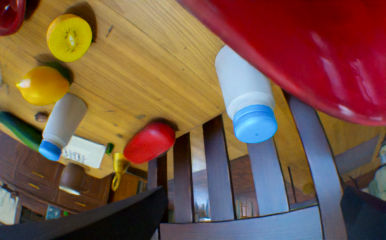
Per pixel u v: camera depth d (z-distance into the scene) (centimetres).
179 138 44.4
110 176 200.8
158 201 7.0
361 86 6.9
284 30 6.3
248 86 14.5
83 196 164.9
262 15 5.6
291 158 214.4
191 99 26.6
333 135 167.9
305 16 8.2
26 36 15.6
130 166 248.7
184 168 39.7
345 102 6.1
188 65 21.6
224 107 27.8
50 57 19.3
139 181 240.7
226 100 16.3
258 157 29.4
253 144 31.0
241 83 15.0
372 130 157.3
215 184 33.0
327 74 6.5
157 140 29.5
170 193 366.4
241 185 307.1
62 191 149.1
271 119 13.1
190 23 17.0
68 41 14.5
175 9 15.7
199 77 23.1
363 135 167.0
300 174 267.8
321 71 6.4
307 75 5.7
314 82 5.7
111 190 214.3
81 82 23.6
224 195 30.9
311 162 22.1
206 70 22.1
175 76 23.1
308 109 24.9
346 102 6.1
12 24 10.9
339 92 6.3
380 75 7.0
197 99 26.5
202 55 20.3
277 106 135.1
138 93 25.7
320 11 9.0
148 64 21.5
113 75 22.8
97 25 16.6
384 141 177.6
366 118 6.0
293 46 6.1
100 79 23.3
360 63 7.6
